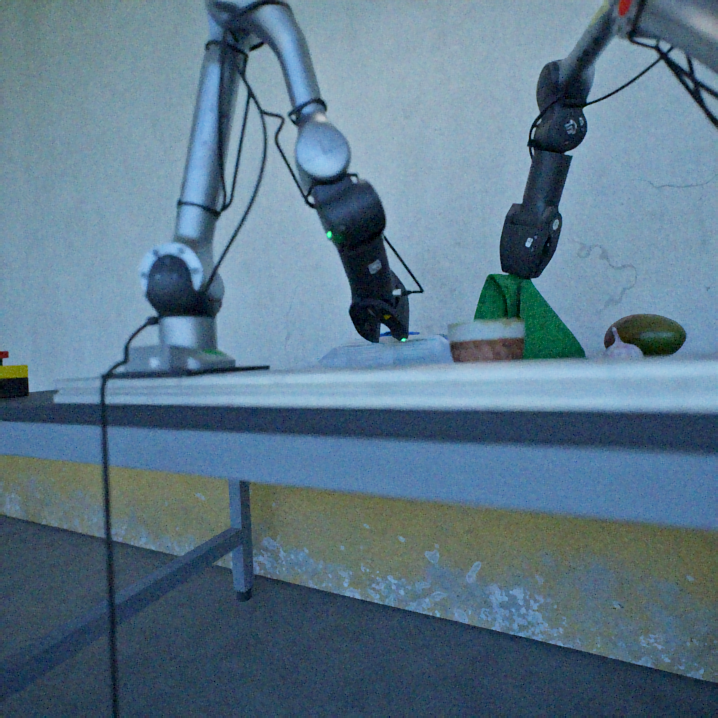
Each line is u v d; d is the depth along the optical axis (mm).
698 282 892
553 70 631
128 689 960
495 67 1065
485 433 275
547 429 259
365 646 1064
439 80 1128
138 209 1659
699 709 839
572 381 264
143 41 1634
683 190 901
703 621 897
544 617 1033
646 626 941
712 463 233
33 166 1975
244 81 467
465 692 907
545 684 919
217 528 1498
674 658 920
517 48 1042
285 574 1371
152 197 1623
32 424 511
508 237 742
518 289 761
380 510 1221
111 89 1721
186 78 1536
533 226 707
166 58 1580
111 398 451
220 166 425
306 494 1331
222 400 385
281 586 1364
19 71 2016
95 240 1780
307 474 345
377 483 319
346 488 330
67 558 1635
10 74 2051
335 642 1084
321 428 327
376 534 1227
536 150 715
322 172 465
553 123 650
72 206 1848
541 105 672
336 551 1286
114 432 447
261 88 1388
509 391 285
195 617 1217
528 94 1032
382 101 1201
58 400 492
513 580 1063
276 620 1187
